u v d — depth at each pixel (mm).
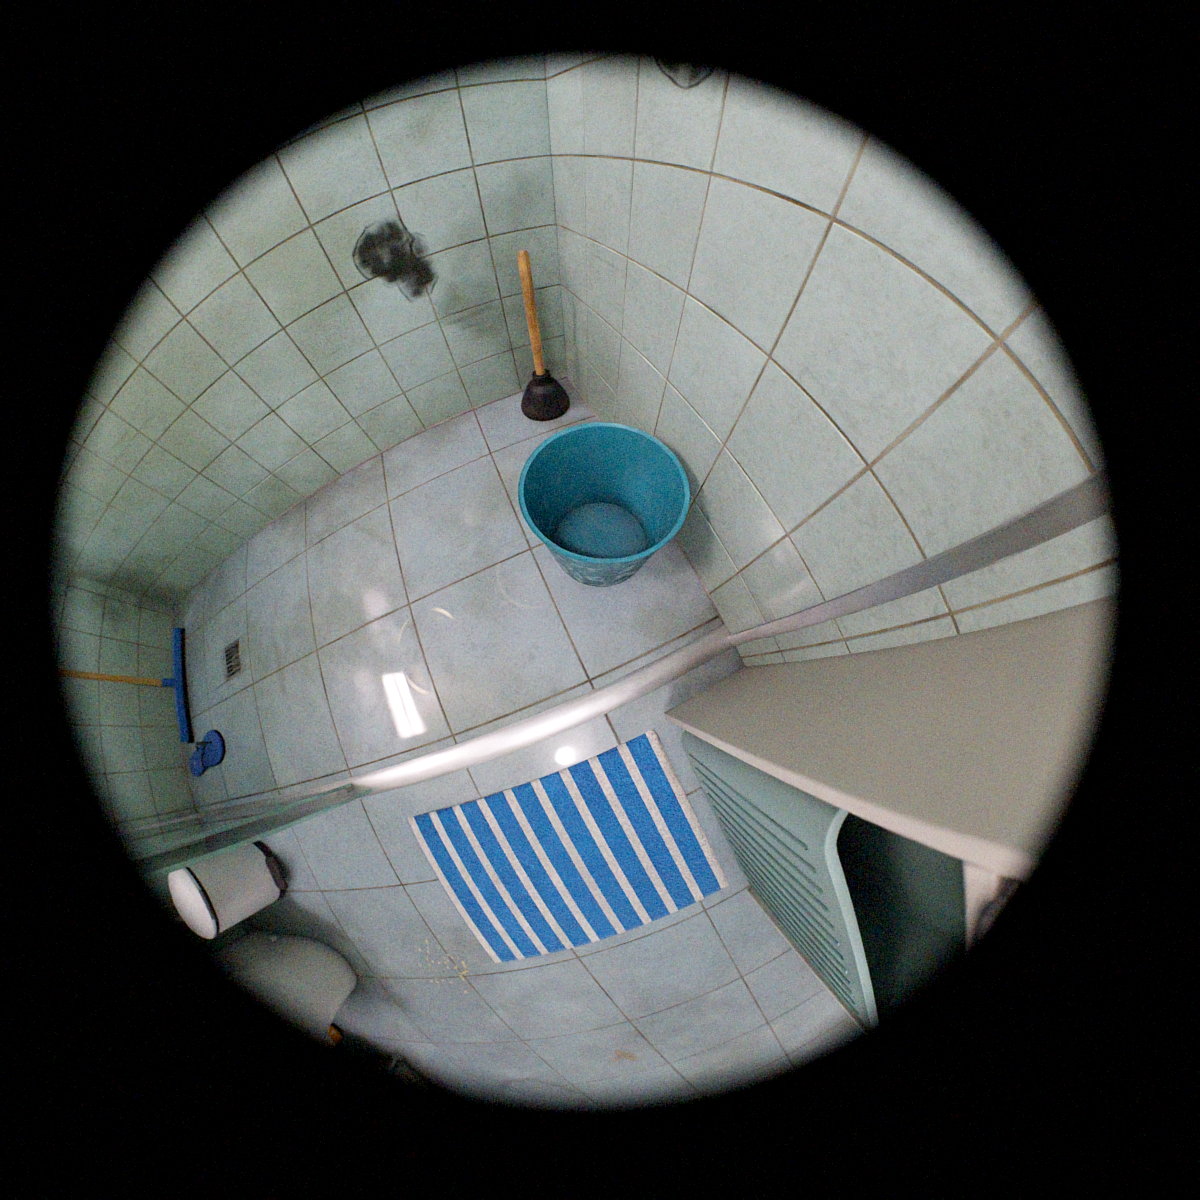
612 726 563
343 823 484
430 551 673
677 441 491
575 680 590
